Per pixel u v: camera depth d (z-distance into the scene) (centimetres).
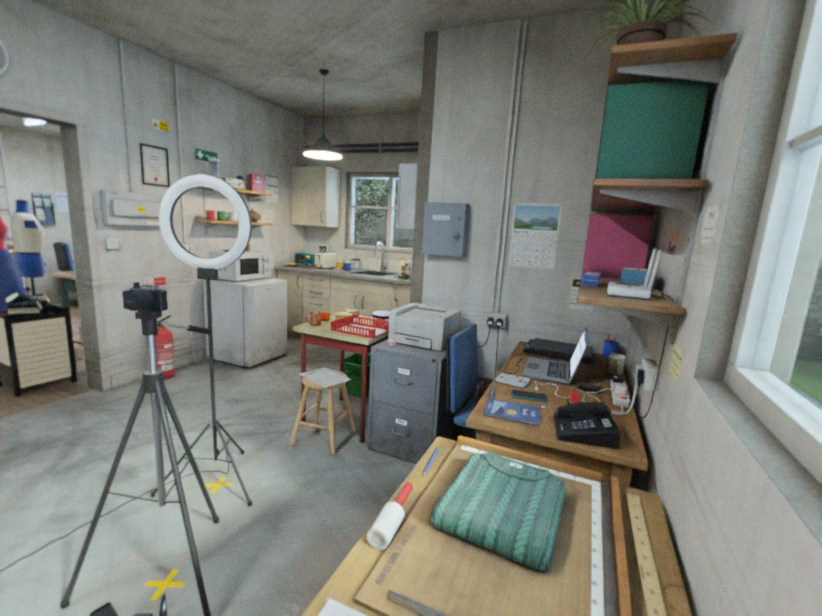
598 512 107.7
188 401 319.5
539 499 103.4
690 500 97.7
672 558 95.1
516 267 269.7
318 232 530.0
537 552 87.1
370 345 267.1
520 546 88.5
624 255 202.5
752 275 97.1
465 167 272.6
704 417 96.1
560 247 256.8
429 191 285.3
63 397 314.2
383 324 292.4
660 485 127.3
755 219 98.3
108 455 242.8
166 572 165.7
